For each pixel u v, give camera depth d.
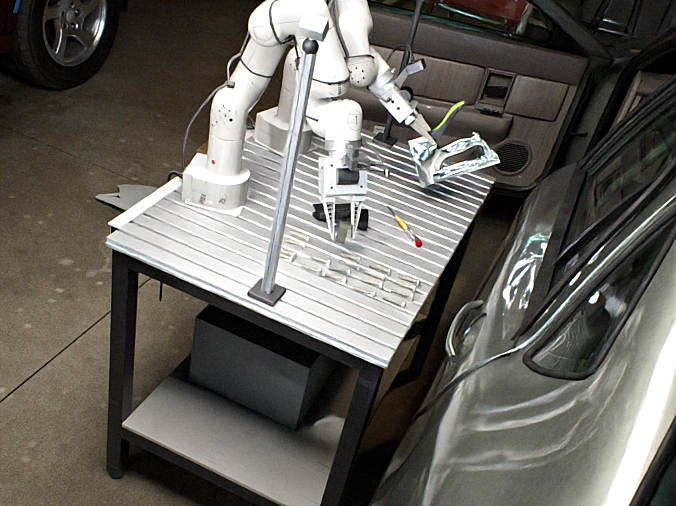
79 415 2.165
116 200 3.005
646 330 0.908
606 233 1.171
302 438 1.957
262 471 1.848
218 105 1.597
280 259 1.633
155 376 2.341
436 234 1.841
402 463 1.154
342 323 1.492
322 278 1.599
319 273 1.597
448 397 1.195
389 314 1.546
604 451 0.806
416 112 1.899
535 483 0.840
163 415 1.927
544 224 1.617
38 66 3.479
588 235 1.358
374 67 1.794
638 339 0.904
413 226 1.855
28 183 3.041
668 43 2.285
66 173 3.155
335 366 2.154
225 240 1.640
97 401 2.218
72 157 3.264
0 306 2.454
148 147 3.465
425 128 1.912
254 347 1.877
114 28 3.877
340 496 1.692
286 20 1.470
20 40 3.351
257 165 1.934
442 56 2.704
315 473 1.875
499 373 1.134
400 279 1.654
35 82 3.633
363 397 1.513
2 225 2.792
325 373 2.051
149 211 1.670
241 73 1.673
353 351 1.451
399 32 2.647
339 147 1.571
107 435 1.931
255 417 1.982
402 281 1.649
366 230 1.788
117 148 3.401
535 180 3.039
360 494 2.137
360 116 1.581
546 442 0.884
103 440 2.112
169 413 1.936
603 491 0.771
